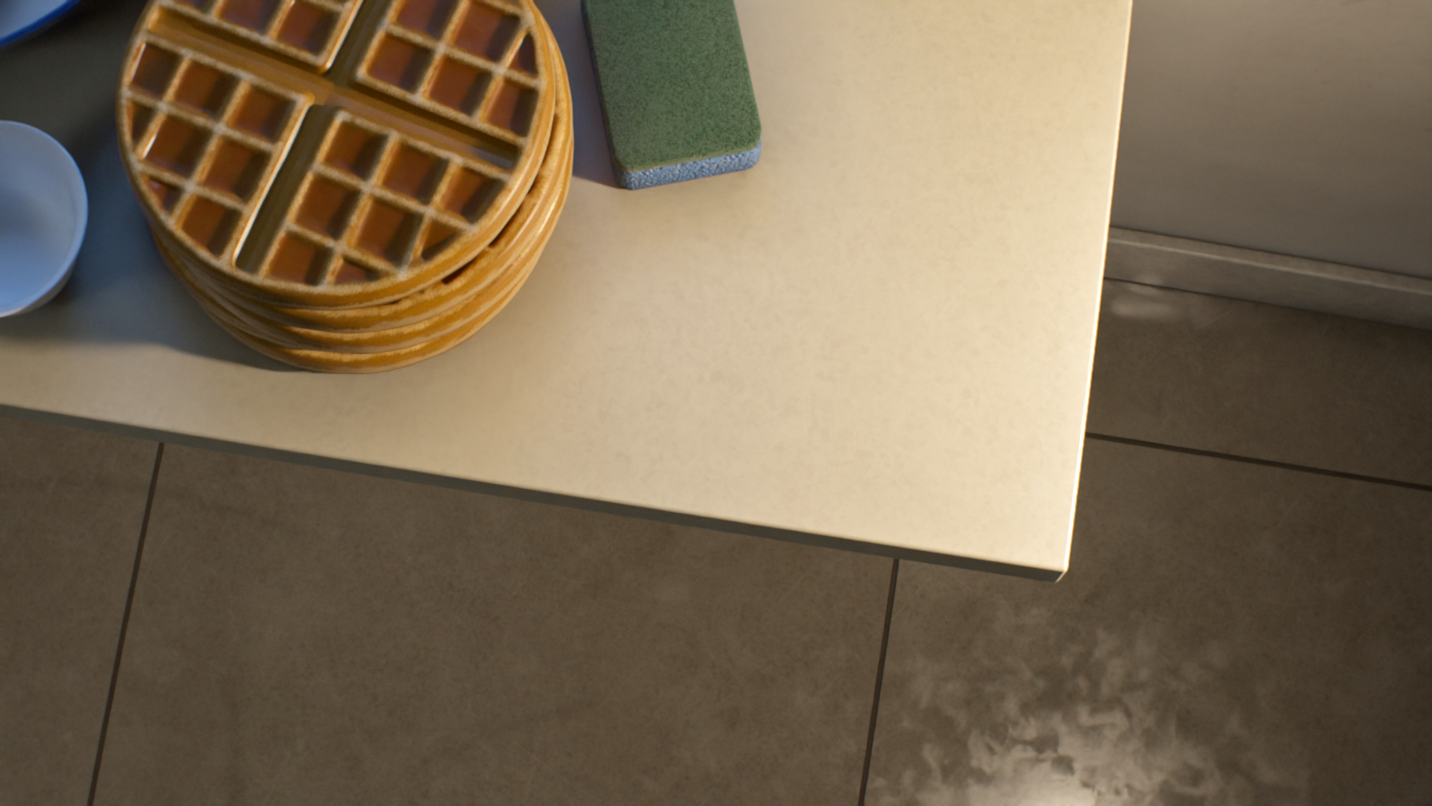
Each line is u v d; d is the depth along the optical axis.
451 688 1.915
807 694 1.914
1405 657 1.921
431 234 0.944
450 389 1.044
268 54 0.965
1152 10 1.523
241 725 1.907
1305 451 1.963
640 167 1.036
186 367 1.046
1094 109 1.075
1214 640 1.924
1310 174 1.740
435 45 0.963
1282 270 1.908
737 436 1.039
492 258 0.962
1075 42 1.083
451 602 1.932
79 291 1.054
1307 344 1.985
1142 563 1.940
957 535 1.028
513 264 1.000
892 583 1.937
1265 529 1.947
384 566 1.939
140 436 1.060
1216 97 1.637
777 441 1.038
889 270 1.057
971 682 1.917
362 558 1.941
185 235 0.944
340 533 1.946
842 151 1.070
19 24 1.060
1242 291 1.972
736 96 1.042
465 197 0.950
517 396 1.043
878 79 1.079
